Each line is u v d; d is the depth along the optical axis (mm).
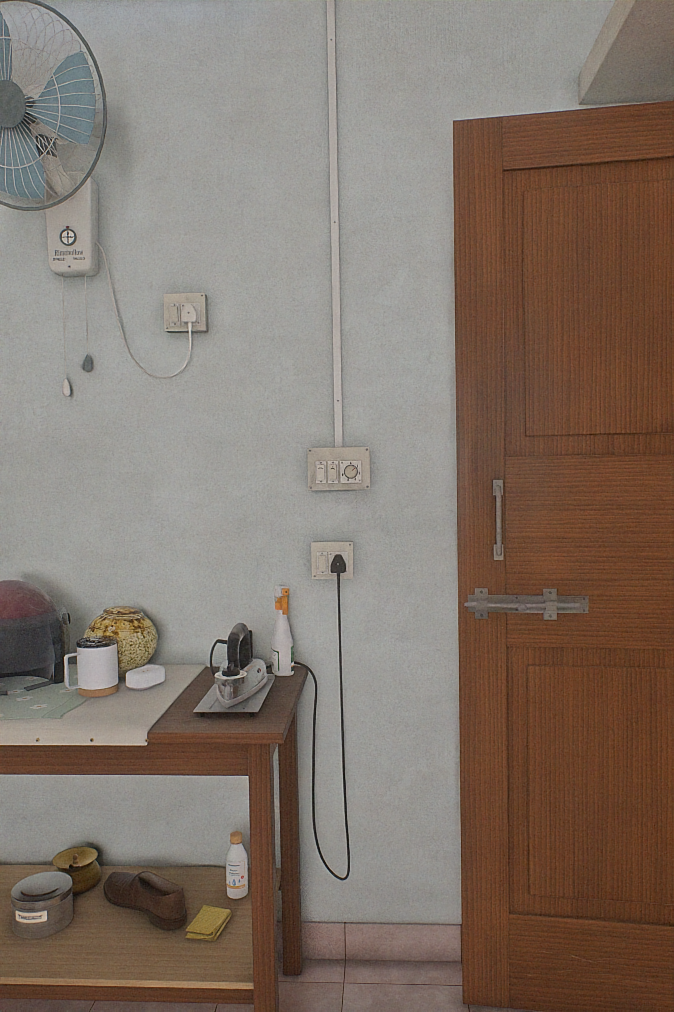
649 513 1728
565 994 1810
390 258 1957
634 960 1781
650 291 1708
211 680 1885
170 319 1963
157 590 2034
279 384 1989
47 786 2077
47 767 1567
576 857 1794
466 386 1779
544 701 1789
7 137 1756
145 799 2062
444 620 1993
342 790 2030
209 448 2008
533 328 1753
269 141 1961
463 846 1833
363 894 2039
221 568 2021
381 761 2020
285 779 1958
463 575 1802
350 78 1942
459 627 1809
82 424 2025
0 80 1674
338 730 2023
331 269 1967
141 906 1804
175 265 1990
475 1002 1846
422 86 1933
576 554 1758
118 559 2036
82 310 2010
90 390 2019
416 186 1945
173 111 1972
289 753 1955
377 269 1961
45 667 1873
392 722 2013
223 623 2027
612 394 1732
